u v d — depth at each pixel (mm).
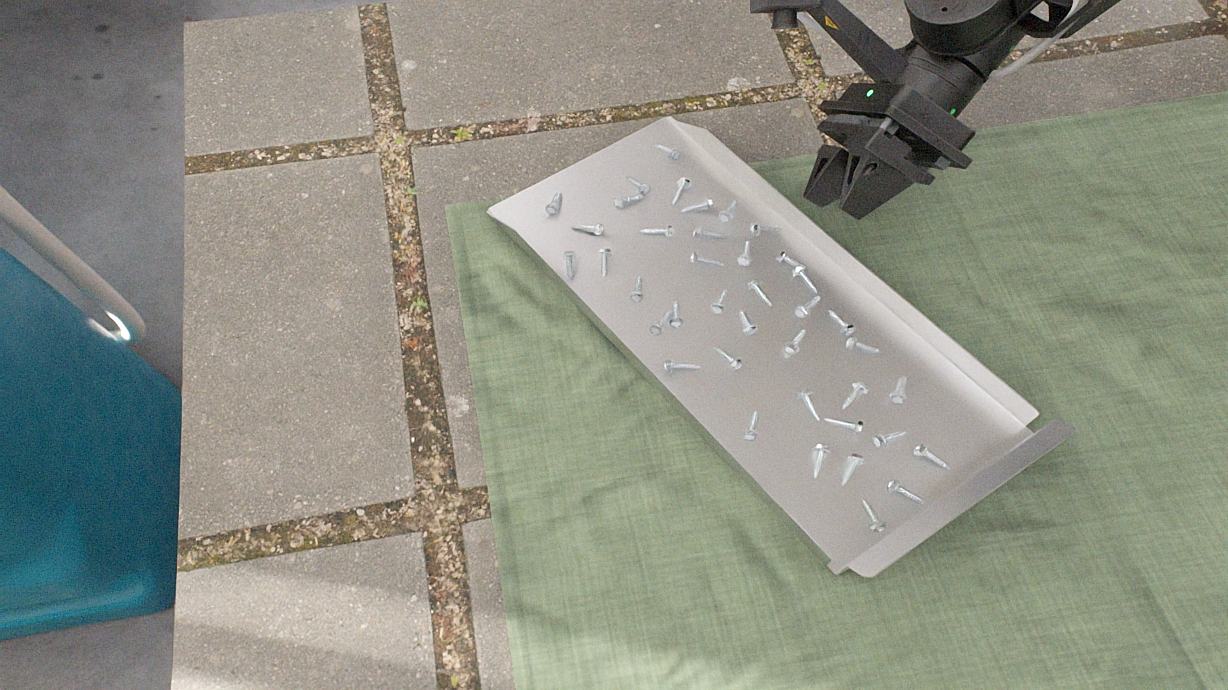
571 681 532
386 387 625
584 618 549
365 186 708
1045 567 564
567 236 683
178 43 1824
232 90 756
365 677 535
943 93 601
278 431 609
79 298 1542
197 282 666
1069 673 535
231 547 572
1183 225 686
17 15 1853
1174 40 777
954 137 598
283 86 758
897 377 625
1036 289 660
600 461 597
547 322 648
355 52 777
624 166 715
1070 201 698
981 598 555
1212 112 738
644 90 756
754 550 568
